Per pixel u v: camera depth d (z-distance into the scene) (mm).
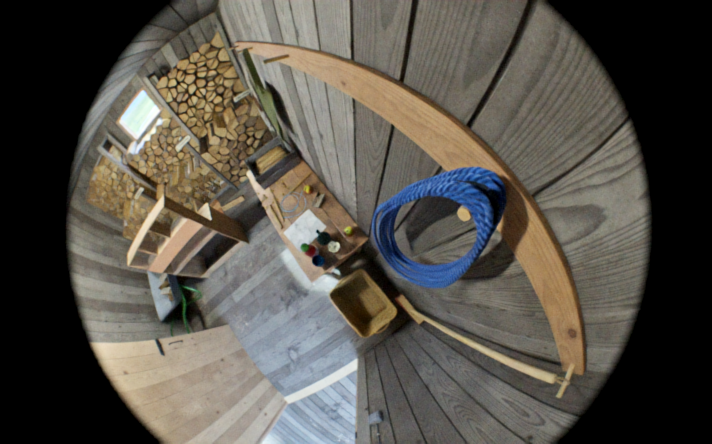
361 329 1464
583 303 91
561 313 129
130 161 708
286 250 1912
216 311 1649
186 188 1555
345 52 231
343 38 201
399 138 317
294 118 826
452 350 759
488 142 168
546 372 132
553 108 65
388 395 720
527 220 157
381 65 207
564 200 104
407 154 332
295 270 1847
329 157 787
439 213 368
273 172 1245
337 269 1852
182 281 1734
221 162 1624
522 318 261
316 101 483
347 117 414
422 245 554
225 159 1635
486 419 220
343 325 1670
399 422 458
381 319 1491
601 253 60
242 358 1366
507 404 215
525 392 201
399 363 1009
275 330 1630
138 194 883
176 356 621
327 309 1722
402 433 376
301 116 709
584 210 79
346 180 805
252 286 1777
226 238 1953
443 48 117
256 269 1839
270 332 1619
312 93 461
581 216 85
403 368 918
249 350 1525
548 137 90
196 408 381
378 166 468
